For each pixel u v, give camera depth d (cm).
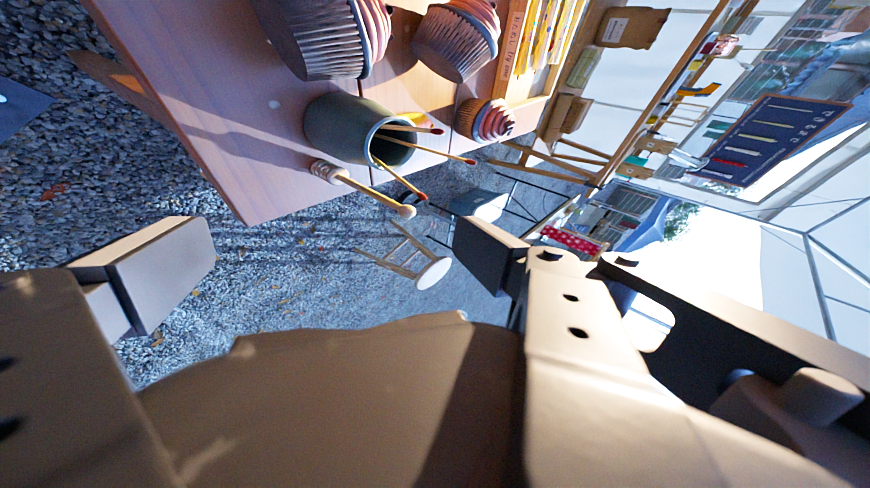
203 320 117.8
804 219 169.6
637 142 154.6
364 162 19.7
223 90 15.9
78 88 58.2
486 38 19.9
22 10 48.3
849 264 145.7
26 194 61.9
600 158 218.8
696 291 5.7
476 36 19.7
